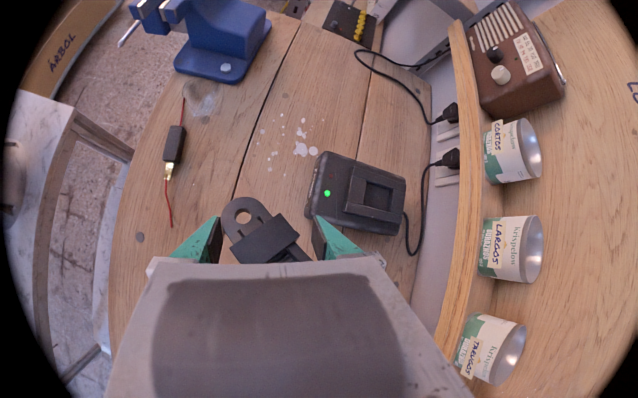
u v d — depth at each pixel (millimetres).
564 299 118
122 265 196
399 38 705
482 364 125
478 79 223
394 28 776
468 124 214
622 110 80
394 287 70
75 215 665
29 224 132
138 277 204
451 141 376
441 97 426
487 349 129
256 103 299
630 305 51
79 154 701
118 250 196
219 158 271
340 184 281
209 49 256
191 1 163
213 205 261
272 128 305
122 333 173
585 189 124
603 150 106
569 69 138
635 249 62
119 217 203
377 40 828
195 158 258
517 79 166
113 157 623
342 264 79
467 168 205
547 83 141
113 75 808
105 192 776
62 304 511
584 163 128
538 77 142
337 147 341
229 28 221
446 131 385
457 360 152
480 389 152
